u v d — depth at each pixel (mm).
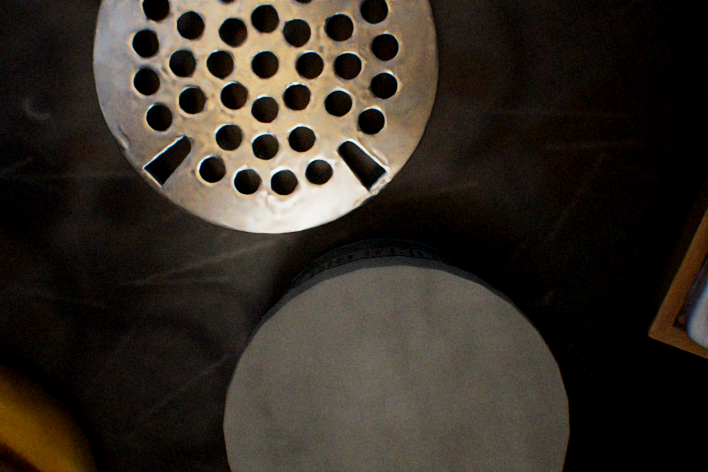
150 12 278
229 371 303
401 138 265
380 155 266
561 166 286
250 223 272
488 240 291
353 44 259
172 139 267
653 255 291
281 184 289
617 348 298
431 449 226
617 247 291
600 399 302
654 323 258
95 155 288
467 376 222
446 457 227
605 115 282
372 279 217
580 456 307
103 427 309
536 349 220
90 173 289
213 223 272
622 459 307
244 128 265
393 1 257
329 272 223
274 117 284
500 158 285
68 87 284
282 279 296
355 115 264
